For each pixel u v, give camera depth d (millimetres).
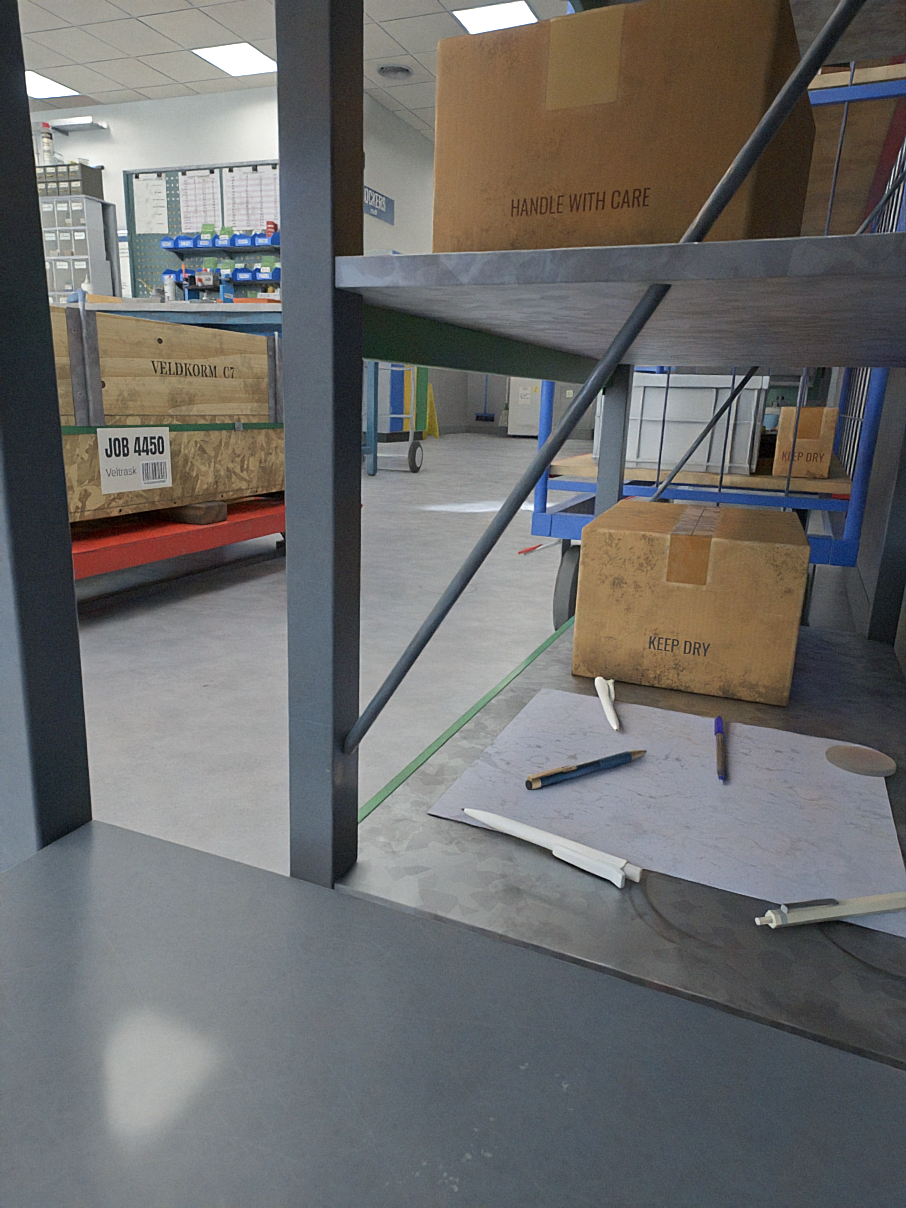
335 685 506
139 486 1736
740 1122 305
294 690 517
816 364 1078
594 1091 315
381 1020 345
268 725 1185
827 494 2038
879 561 1148
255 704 1262
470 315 571
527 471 439
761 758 753
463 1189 276
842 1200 279
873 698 927
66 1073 316
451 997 360
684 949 489
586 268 394
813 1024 436
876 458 1963
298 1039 334
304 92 429
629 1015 354
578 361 1025
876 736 820
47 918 404
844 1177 287
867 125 1407
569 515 1515
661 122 458
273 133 7788
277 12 426
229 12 6265
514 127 495
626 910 524
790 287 393
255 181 4781
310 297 453
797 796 683
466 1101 308
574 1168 284
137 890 427
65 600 462
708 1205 274
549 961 385
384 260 434
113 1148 287
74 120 8378
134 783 1001
